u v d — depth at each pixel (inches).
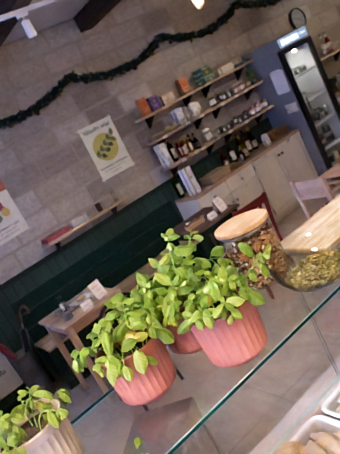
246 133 255.32
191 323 40.21
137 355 40.35
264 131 261.95
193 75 237.75
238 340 40.51
